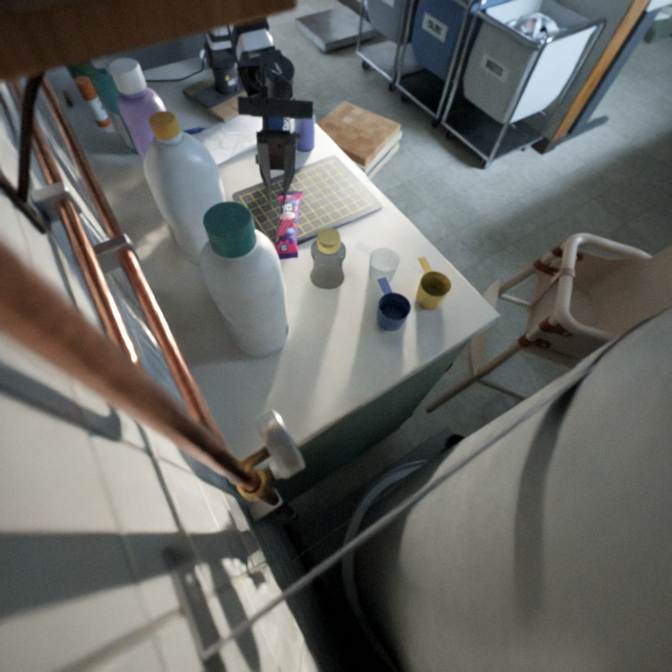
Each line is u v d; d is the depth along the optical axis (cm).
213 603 26.2
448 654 34.1
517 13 200.6
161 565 21.4
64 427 18.9
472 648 29.0
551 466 24.7
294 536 134.2
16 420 15.4
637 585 15.3
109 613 14.7
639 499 16.5
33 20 14.7
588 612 17.5
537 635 21.0
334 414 64.9
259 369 68.5
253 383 67.1
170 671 16.8
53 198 35.4
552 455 25.3
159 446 33.3
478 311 76.2
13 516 12.5
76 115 102.5
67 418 20.0
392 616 59.9
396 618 56.7
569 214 217.6
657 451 16.6
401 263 81.5
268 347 67.0
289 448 34.0
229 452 29.7
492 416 157.9
